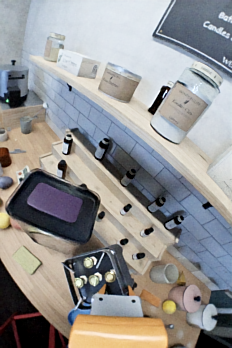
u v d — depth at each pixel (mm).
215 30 195
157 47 320
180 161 235
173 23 245
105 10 331
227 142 318
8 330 429
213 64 247
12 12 495
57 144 663
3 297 598
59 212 244
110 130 574
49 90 758
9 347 329
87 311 330
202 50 245
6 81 550
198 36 230
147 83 399
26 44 764
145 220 540
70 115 712
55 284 362
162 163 482
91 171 643
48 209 237
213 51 229
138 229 534
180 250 585
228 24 166
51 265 404
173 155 239
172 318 388
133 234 509
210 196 219
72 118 710
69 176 647
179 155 249
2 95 605
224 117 298
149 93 411
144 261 505
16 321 514
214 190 223
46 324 604
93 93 297
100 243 552
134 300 127
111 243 510
